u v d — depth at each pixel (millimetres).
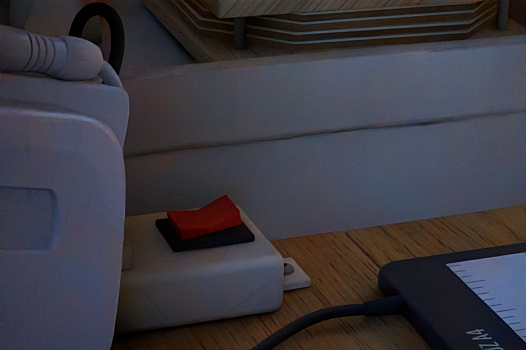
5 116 309
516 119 685
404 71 647
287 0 642
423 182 679
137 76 601
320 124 642
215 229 496
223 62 622
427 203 684
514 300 491
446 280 506
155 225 512
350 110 645
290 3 643
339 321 493
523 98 677
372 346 476
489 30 702
